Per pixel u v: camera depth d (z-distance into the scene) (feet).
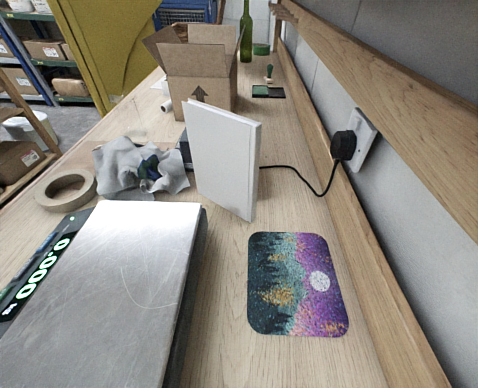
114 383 0.726
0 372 0.755
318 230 1.489
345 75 1.355
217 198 1.607
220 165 1.363
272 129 2.467
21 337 0.820
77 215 1.372
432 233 0.879
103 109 5.837
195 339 1.039
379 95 0.997
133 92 3.239
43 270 1.085
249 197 1.378
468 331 0.750
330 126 1.985
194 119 1.267
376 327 1.001
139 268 0.999
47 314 0.870
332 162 1.557
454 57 0.818
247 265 1.305
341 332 1.059
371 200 1.303
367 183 1.350
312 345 1.026
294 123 2.574
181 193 1.731
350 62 1.293
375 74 1.034
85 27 4.836
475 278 0.726
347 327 1.074
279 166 1.960
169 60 2.089
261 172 1.923
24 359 0.776
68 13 4.587
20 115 5.643
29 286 1.038
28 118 5.768
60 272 0.987
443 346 0.838
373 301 1.024
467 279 0.749
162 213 1.230
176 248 1.073
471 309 0.739
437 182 0.686
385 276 0.958
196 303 1.152
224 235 1.455
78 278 0.967
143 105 2.901
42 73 9.306
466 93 0.768
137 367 0.752
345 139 1.271
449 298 0.811
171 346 0.847
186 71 2.182
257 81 3.604
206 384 0.929
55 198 1.685
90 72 5.274
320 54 1.850
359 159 1.251
